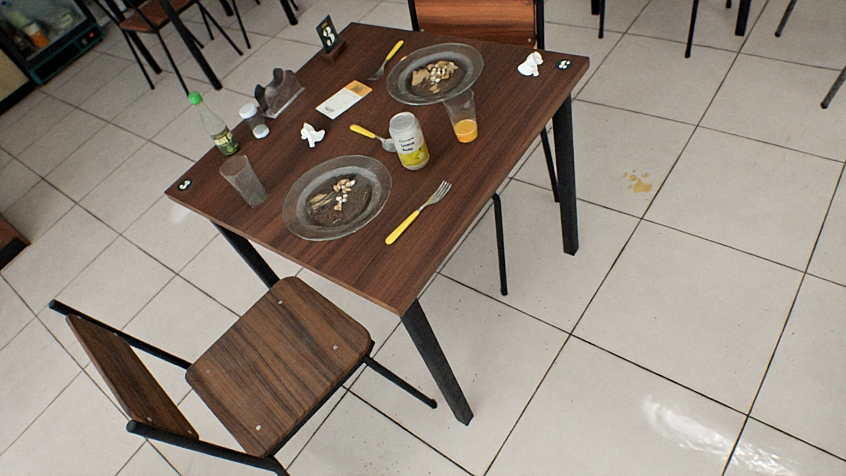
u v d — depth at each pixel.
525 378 1.640
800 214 1.735
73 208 2.859
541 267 1.869
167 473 1.751
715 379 1.495
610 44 2.533
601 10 2.483
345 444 1.659
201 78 3.375
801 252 1.654
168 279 2.318
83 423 1.962
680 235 1.807
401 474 1.560
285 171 1.335
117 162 3.023
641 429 1.468
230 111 3.037
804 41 2.225
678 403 1.483
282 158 1.371
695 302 1.649
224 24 3.793
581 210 1.977
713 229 1.788
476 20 1.571
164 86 3.445
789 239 1.692
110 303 2.321
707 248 1.751
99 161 3.086
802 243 1.671
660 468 1.396
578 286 1.787
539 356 1.672
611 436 1.477
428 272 1.041
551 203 2.033
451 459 1.550
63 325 2.316
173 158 2.892
